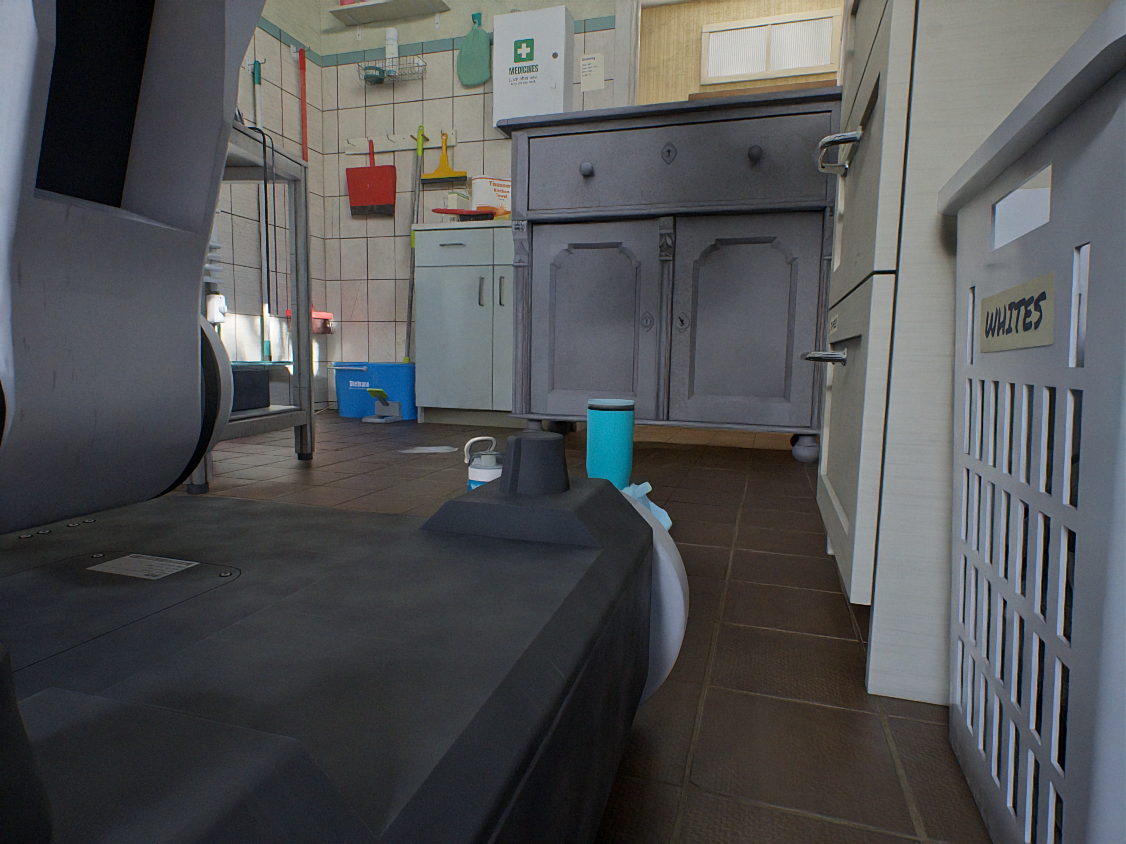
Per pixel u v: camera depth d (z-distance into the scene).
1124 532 0.257
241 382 1.609
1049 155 0.326
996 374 0.406
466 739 0.192
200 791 0.134
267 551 0.432
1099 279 0.273
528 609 0.287
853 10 0.898
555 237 2.091
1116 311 0.259
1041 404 0.334
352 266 3.227
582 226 2.061
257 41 2.781
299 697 0.210
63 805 0.130
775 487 1.552
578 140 1.990
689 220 1.958
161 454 0.348
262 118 2.830
